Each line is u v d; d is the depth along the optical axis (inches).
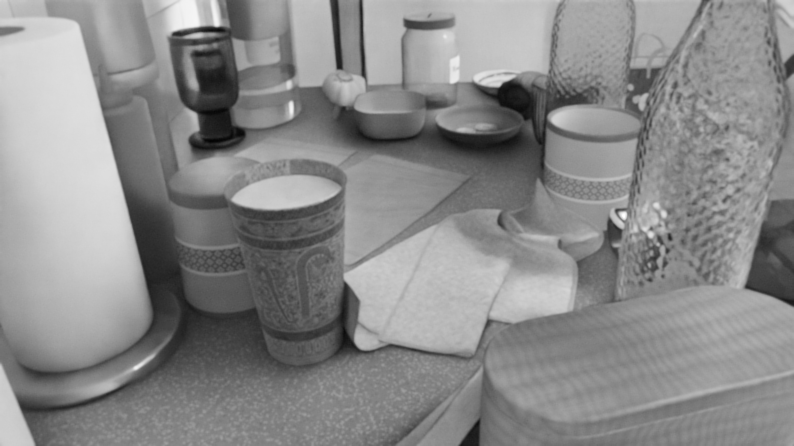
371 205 27.20
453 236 24.18
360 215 26.41
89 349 17.66
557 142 23.01
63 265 16.38
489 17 75.35
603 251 23.48
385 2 75.03
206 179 19.63
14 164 14.89
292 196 17.27
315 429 16.23
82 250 16.55
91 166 16.24
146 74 21.87
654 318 14.94
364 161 31.53
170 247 22.50
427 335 19.25
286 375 18.05
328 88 35.38
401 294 21.13
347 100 35.50
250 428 16.33
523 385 13.09
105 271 17.25
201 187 19.12
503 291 21.27
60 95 15.08
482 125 34.88
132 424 16.58
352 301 18.57
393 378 17.81
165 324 19.53
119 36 20.76
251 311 20.53
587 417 12.28
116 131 19.79
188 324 20.30
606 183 22.83
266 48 36.26
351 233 25.08
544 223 25.15
